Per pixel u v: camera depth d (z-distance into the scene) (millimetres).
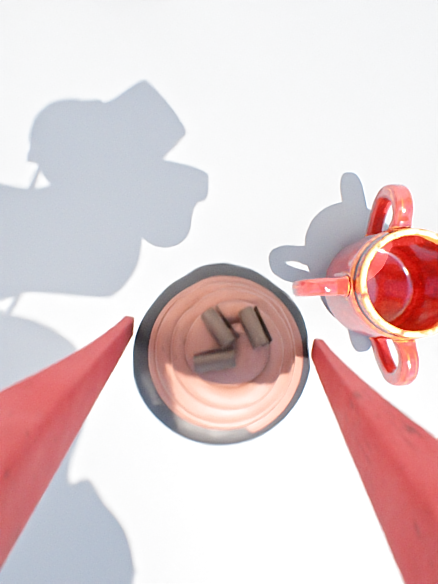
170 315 137
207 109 412
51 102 414
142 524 404
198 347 125
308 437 404
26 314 410
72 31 415
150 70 414
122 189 411
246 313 124
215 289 141
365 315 322
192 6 415
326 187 409
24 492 70
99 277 410
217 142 411
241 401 127
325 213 408
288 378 135
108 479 405
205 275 153
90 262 410
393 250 397
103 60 414
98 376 109
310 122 411
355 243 358
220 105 412
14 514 67
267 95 412
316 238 408
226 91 412
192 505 403
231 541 402
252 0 414
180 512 403
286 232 408
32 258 411
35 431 74
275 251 408
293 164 410
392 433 86
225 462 404
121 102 413
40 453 75
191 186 411
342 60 412
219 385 126
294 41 413
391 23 412
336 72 412
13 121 414
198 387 127
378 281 399
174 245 409
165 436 405
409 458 78
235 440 143
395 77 411
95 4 416
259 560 402
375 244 313
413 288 397
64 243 411
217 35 414
